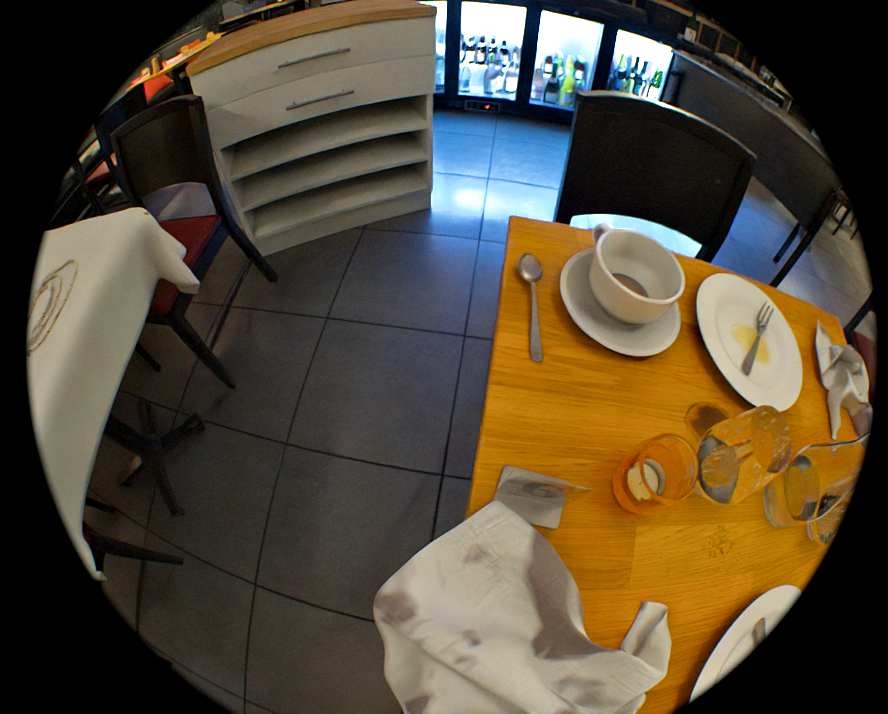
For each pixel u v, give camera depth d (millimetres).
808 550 248
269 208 1417
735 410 350
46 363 332
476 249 1482
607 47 1543
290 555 902
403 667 259
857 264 1871
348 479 1030
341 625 808
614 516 299
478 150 1882
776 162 1005
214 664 662
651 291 394
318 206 1412
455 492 1024
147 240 539
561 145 1974
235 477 1004
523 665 199
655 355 383
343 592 861
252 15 2635
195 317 1297
